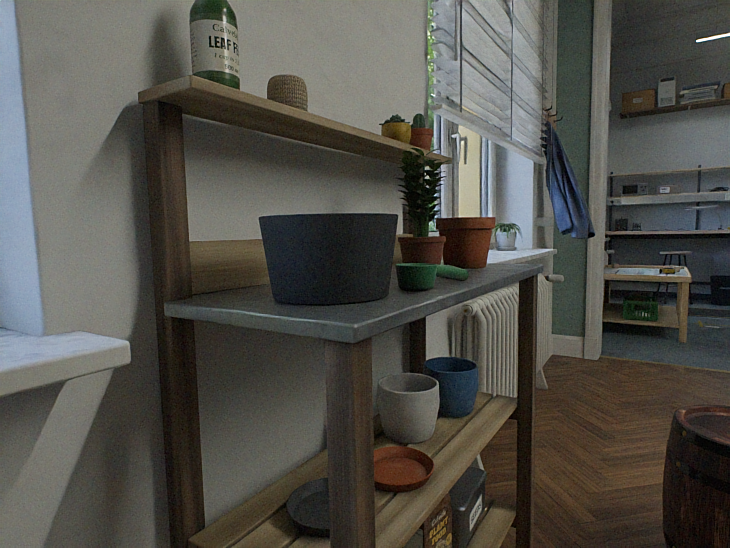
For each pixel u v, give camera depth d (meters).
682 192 5.832
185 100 0.670
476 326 1.759
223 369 0.855
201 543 0.719
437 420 1.167
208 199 0.814
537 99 2.589
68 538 0.638
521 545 1.305
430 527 1.041
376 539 0.719
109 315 0.675
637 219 6.133
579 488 1.663
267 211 0.936
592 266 3.231
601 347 3.607
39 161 0.592
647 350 3.493
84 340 0.570
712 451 1.098
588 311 3.266
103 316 0.667
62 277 0.620
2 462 0.570
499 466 1.830
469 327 1.709
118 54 0.672
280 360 0.983
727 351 3.421
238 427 0.891
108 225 0.669
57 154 0.609
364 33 1.208
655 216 6.017
